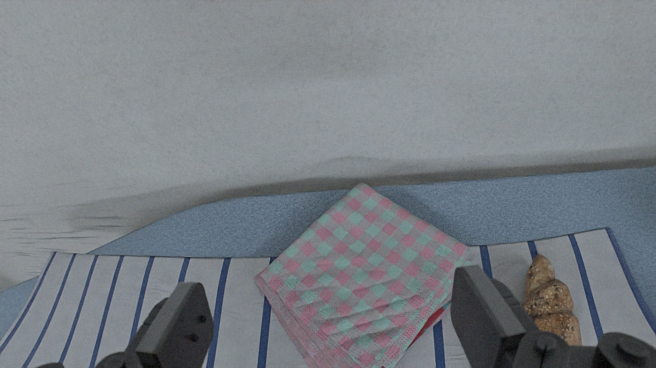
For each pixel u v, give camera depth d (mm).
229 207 384
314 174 434
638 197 294
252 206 379
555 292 223
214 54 303
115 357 64
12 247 719
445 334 261
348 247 311
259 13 271
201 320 101
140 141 396
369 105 347
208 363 276
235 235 360
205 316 102
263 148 402
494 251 297
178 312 87
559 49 271
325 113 358
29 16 256
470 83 317
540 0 237
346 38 289
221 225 371
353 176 434
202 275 333
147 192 480
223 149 405
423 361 251
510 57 288
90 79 317
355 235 317
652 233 268
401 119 359
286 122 370
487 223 318
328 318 275
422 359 253
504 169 410
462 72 308
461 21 266
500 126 356
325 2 263
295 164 421
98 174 450
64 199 511
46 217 570
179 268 343
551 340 62
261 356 275
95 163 431
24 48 281
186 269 341
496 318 76
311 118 364
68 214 551
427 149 392
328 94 339
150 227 387
